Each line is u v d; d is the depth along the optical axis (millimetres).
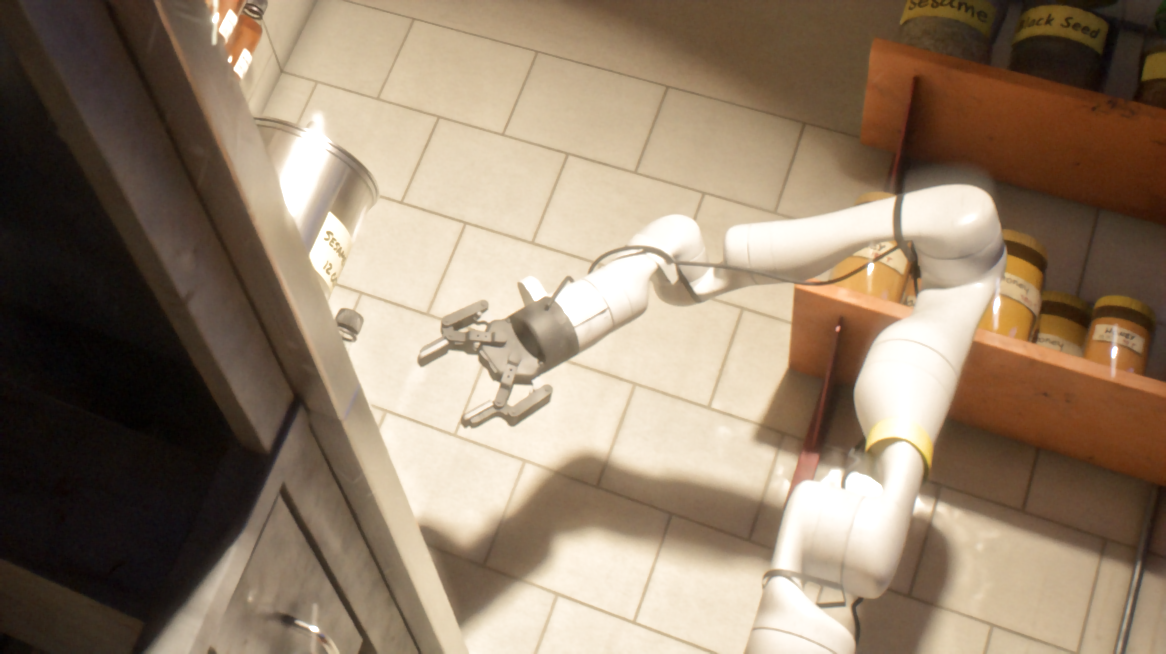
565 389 2472
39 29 910
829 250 2014
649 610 2286
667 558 2316
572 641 2289
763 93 2640
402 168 2718
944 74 2320
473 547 2385
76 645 1686
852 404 2364
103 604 1411
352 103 2800
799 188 2547
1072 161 2347
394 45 2839
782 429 2369
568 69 2741
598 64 2733
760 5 2720
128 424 1696
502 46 2791
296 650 1573
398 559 1669
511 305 2558
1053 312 2314
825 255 2018
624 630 2280
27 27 908
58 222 1301
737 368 2429
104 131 1000
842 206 2517
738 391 2412
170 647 1309
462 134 2725
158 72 1011
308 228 2313
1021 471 2263
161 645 1312
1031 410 2185
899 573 2234
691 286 2107
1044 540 2211
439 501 2430
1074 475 2244
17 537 1457
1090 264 2384
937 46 2378
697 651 2244
